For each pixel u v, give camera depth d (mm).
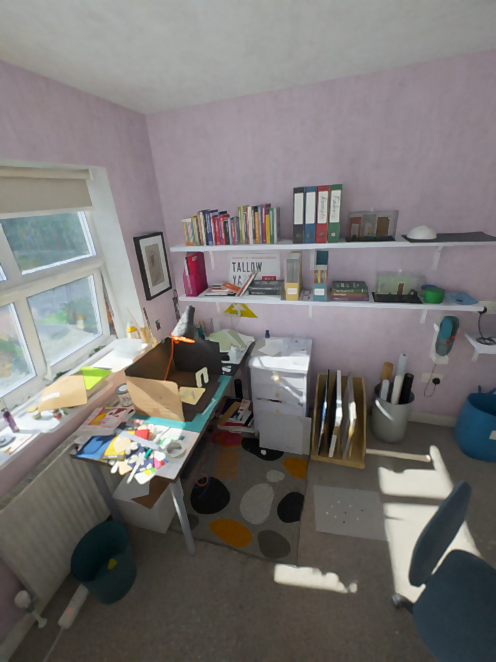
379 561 1527
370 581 1453
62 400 1441
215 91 1648
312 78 1571
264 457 2174
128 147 1839
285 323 2359
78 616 1412
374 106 1604
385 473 1988
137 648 1295
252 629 1324
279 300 2019
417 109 1558
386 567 1501
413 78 1510
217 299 2161
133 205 1919
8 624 1297
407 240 1664
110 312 2157
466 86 1467
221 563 1572
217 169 1988
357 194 1813
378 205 1806
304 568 1523
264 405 2146
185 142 1972
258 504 1847
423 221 1775
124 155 1809
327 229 1730
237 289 2195
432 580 1106
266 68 1399
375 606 1365
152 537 1720
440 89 1499
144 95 1622
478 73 1435
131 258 1933
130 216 1897
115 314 2103
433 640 957
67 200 1605
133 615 1400
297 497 1867
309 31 1103
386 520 1710
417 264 1889
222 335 2367
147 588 1494
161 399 1529
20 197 1366
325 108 1671
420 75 1498
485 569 1118
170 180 2116
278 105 1729
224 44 1148
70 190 1619
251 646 1274
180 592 1469
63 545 1450
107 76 1347
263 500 1869
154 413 1598
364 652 1233
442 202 1706
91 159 1571
